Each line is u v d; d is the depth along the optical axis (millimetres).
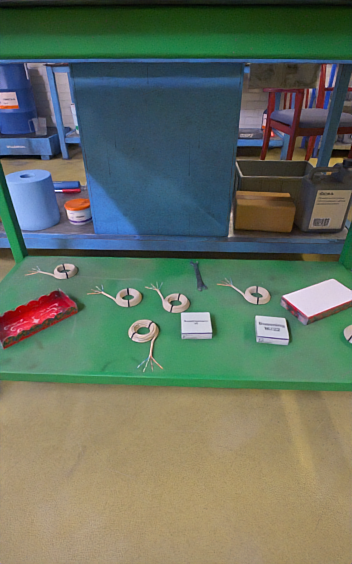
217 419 862
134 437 821
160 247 1328
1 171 1021
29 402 905
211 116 1084
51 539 645
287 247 1305
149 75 1024
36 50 381
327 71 3114
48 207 1369
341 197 1279
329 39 364
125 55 382
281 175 1735
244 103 3301
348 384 724
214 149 1143
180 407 892
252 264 1137
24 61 979
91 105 1079
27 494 712
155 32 367
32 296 985
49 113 3425
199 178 1204
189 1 337
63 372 746
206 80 1025
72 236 1338
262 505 694
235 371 749
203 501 701
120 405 898
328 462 768
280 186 1486
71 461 772
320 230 1360
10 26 369
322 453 786
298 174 1728
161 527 662
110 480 737
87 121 1107
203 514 681
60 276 1058
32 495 711
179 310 920
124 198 1259
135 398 916
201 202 1256
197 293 997
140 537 648
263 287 1023
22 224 1371
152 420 860
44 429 839
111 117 1098
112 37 371
